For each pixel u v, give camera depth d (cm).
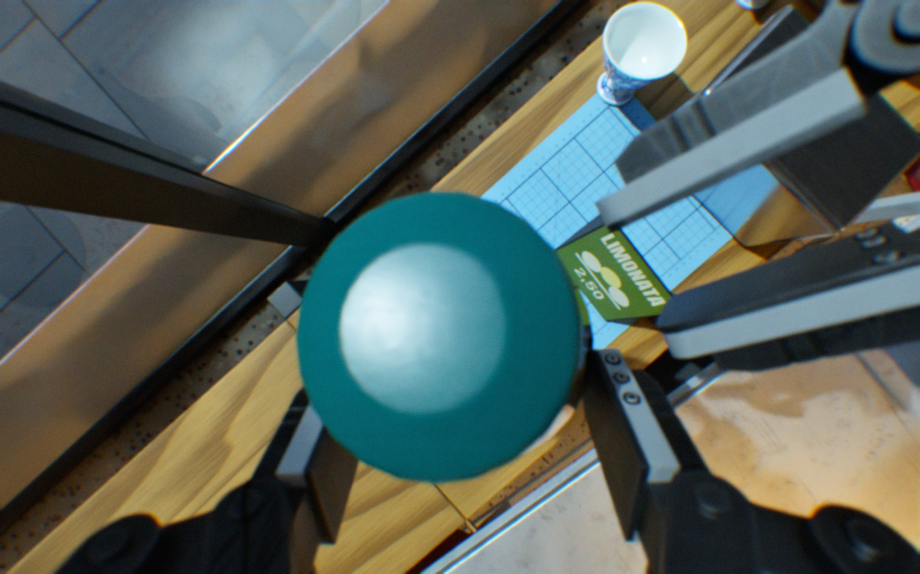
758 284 7.3
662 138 7.0
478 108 90.3
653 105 45.8
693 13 45.3
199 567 6.5
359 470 48.0
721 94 6.4
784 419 52.4
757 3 44.6
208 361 93.6
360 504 48.2
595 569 53.6
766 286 7.1
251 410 47.9
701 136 6.7
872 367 51.9
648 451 7.4
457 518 48.1
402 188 91.3
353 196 88.1
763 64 6.0
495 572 53.8
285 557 6.0
